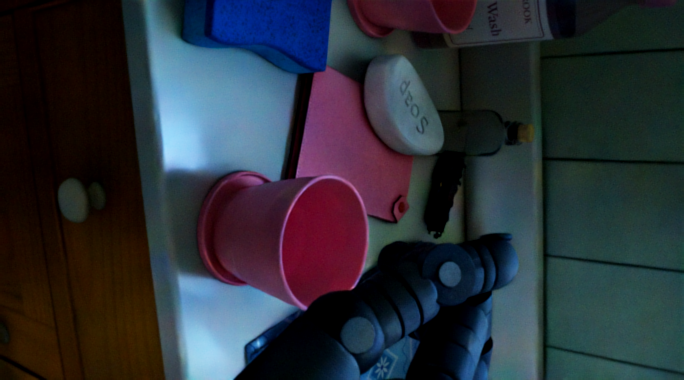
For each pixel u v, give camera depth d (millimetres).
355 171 480
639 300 574
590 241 593
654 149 544
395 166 522
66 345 513
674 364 563
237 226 364
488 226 626
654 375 576
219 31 349
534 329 614
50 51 453
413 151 498
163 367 430
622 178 565
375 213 504
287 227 423
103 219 445
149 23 345
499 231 619
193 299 379
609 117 564
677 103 526
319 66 416
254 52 407
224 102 390
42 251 510
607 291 591
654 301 565
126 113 405
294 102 438
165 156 358
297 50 399
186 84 366
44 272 515
